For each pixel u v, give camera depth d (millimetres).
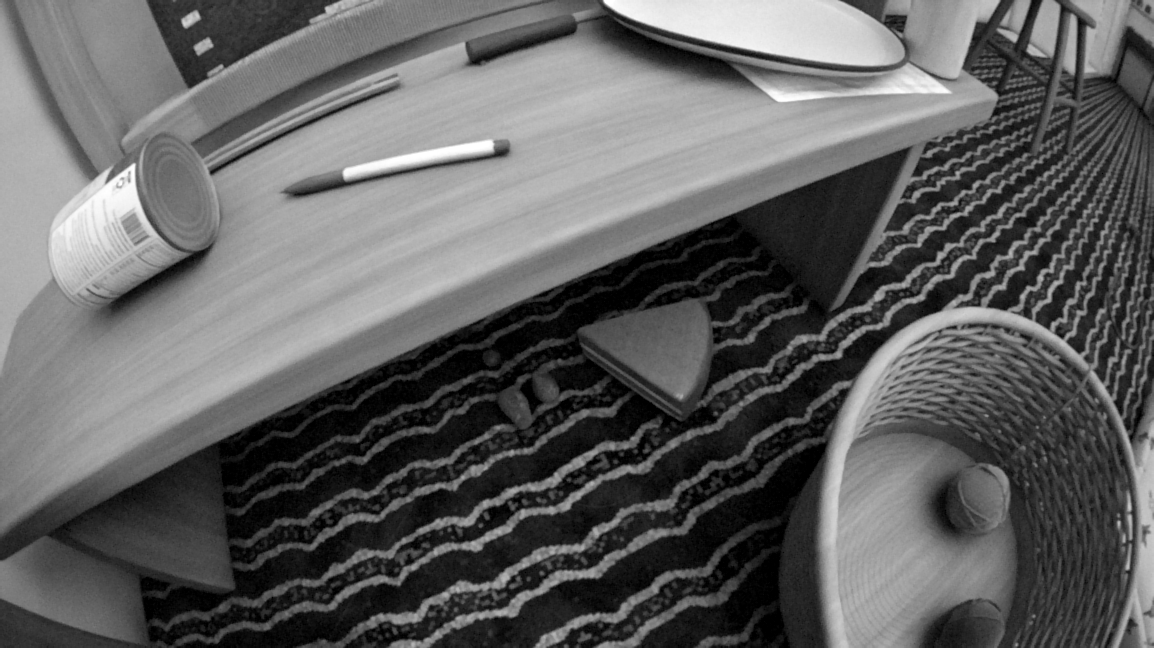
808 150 215
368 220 208
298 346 168
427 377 506
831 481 229
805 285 519
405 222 203
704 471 417
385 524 412
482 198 207
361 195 221
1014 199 602
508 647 341
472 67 302
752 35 275
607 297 546
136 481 164
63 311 217
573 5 874
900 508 362
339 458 456
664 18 295
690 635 334
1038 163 673
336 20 548
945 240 554
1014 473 323
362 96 289
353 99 287
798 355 476
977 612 244
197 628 339
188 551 328
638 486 416
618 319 463
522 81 277
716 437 435
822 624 190
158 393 162
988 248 539
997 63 1033
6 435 154
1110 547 167
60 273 152
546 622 352
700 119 232
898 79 262
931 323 279
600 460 434
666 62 279
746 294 530
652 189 199
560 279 207
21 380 184
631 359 432
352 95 286
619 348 442
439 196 212
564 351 509
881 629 302
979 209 589
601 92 257
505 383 493
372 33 591
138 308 199
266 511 423
